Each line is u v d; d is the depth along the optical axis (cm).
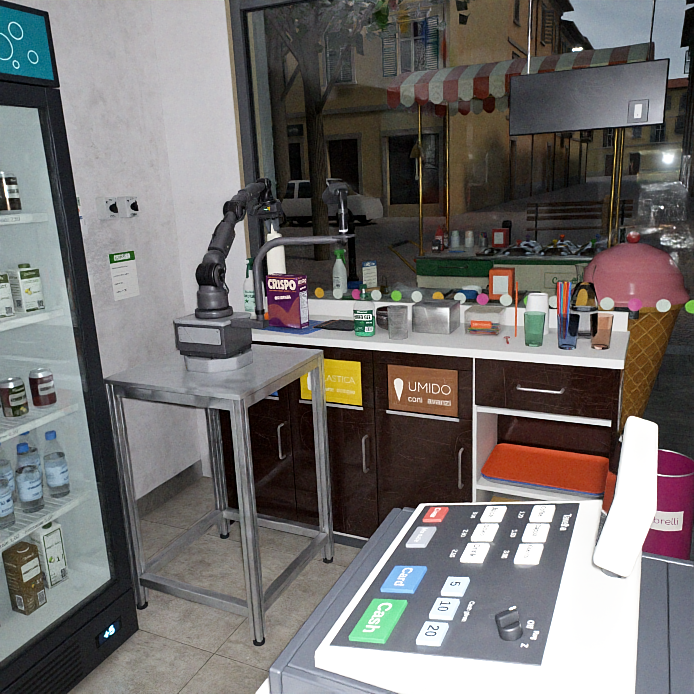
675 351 535.3
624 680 52.6
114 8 270.2
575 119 223.9
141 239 292.3
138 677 206.7
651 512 53.8
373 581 75.2
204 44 281.8
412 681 60.4
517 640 59.5
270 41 2017.9
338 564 261.0
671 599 73.8
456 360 225.8
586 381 208.7
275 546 275.8
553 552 72.3
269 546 276.0
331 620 72.5
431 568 75.0
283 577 230.6
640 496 54.6
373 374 241.8
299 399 258.3
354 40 1045.4
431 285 480.1
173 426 321.0
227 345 216.6
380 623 66.2
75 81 254.8
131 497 229.5
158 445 312.1
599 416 209.7
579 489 226.2
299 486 269.1
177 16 284.0
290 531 265.9
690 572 78.5
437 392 232.3
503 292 309.8
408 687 60.8
